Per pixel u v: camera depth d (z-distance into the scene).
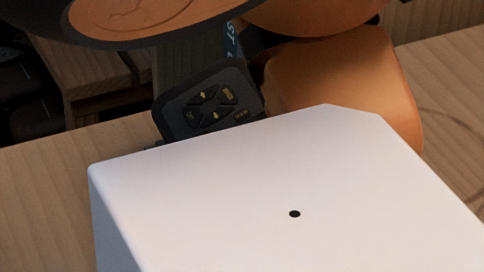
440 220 0.355
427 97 0.767
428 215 0.357
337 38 0.486
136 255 0.344
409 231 0.351
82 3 0.337
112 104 1.386
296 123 0.398
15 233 0.657
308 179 0.373
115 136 0.733
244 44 0.493
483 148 0.720
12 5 0.340
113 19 0.351
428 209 0.360
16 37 2.263
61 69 1.353
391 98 0.478
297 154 0.384
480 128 0.737
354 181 0.372
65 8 0.334
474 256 0.342
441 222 0.355
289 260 0.341
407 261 0.340
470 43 0.823
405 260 0.340
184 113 0.673
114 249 0.369
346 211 0.359
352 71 0.481
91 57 1.374
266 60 0.520
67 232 0.657
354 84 0.479
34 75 2.003
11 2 0.339
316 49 0.484
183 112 0.674
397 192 0.367
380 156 0.382
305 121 0.399
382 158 0.381
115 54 1.380
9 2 0.339
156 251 0.345
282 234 0.350
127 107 1.936
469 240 0.348
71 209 0.674
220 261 0.341
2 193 0.687
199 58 1.216
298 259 0.341
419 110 0.754
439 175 0.698
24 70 2.008
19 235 0.655
